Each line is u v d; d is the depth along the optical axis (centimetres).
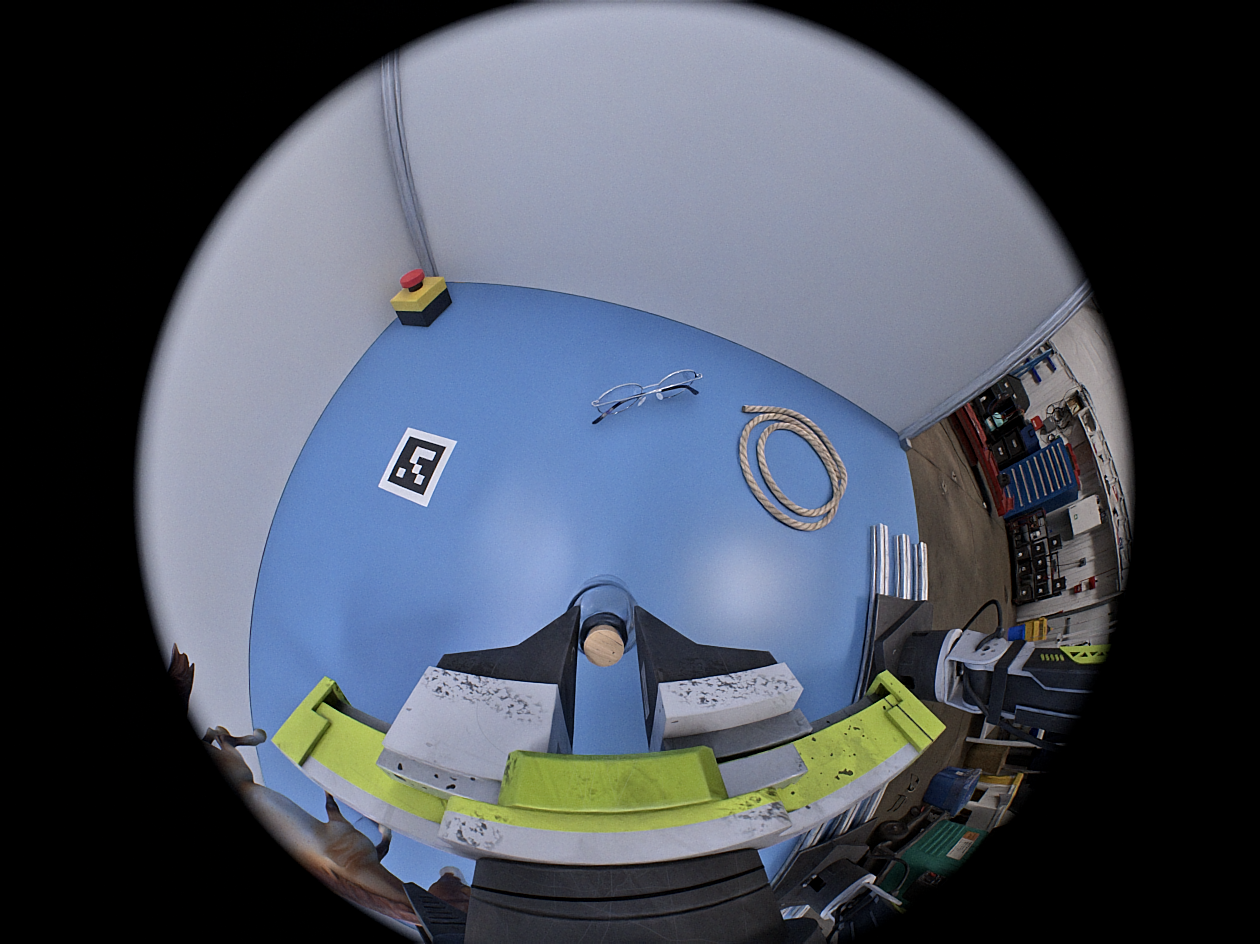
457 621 21.0
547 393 30.6
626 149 16.5
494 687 5.4
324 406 24.6
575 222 26.5
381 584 20.4
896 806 53.8
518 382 30.6
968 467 180.4
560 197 23.0
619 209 24.1
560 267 33.6
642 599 24.6
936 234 11.0
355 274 19.9
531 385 30.7
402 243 24.5
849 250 19.8
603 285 35.7
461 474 25.8
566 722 6.3
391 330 31.1
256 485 14.7
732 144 13.6
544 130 13.9
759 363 38.8
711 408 33.6
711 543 27.5
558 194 22.6
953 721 78.6
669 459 30.1
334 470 22.7
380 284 25.3
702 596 25.5
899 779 63.9
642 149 16.3
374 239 19.2
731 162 15.7
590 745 19.0
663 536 27.0
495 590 22.7
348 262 17.5
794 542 29.1
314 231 9.4
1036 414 132.7
